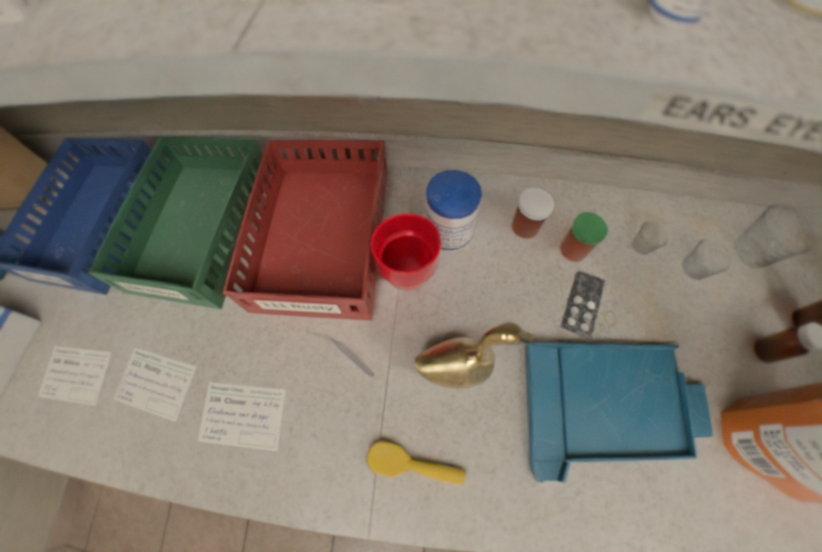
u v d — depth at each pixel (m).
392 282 0.441
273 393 0.445
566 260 0.512
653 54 0.157
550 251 0.518
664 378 0.435
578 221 0.459
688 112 0.159
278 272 0.509
